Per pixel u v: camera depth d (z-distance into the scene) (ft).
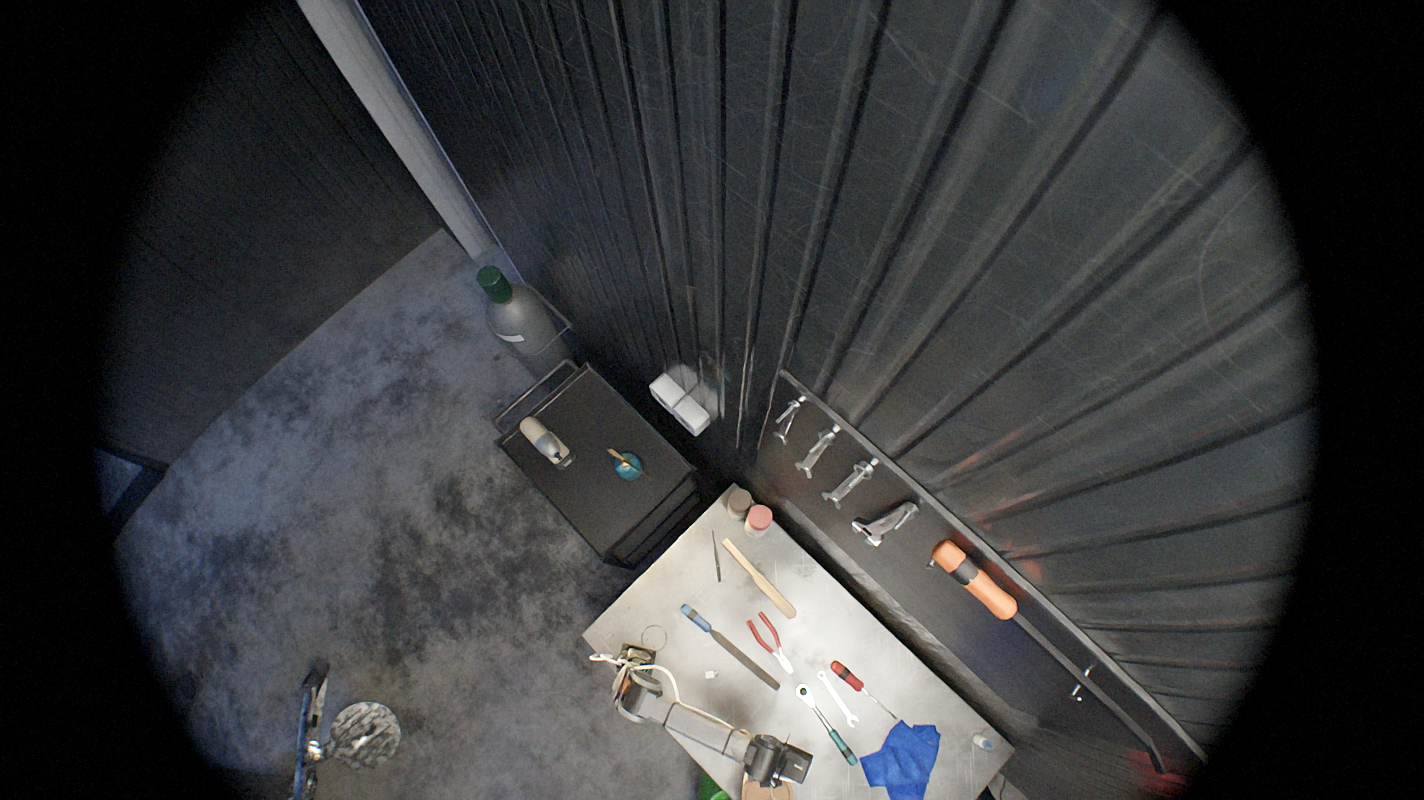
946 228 1.168
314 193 7.839
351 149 7.817
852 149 1.207
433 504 8.419
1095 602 1.791
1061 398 1.259
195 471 8.718
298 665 7.592
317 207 8.038
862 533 3.303
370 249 9.367
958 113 0.938
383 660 7.621
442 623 7.798
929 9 0.828
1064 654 2.223
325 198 8.041
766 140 1.409
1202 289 0.801
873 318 1.640
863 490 2.719
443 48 2.727
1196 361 0.898
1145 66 0.638
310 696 5.692
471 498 8.436
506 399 8.990
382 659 7.626
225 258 7.361
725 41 1.240
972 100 0.898
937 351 1.515
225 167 6.488
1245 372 0.824
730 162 1.607
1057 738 3.412
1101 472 1.322
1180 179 0.713
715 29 1.232
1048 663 2.449
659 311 3.293
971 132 0.947
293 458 8.749
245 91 6.010
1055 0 0.669
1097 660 2.003
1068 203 0.898
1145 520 1.303
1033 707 3.180
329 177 7.854
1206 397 0.928
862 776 4.429
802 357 2.224
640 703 3.450
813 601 4.953
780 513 5.083
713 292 2.438
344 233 8.739
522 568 8.049
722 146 1.577
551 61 1.959
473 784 7.025
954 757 4.443
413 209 9.486
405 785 7.012
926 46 0.885
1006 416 1.480
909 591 3.448
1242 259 0.708
